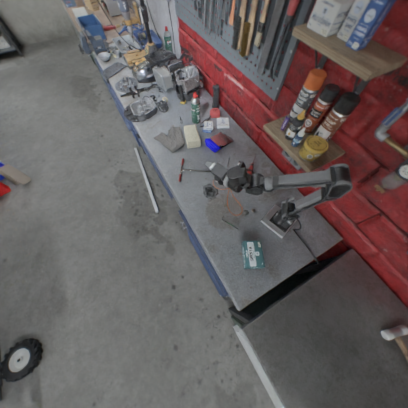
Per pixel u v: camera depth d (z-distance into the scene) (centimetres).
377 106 61.7
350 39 51.3
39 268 171.0
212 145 117.0
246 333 76.1
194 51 144.6
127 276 169.0
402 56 50.4
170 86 139.8
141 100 135.7
